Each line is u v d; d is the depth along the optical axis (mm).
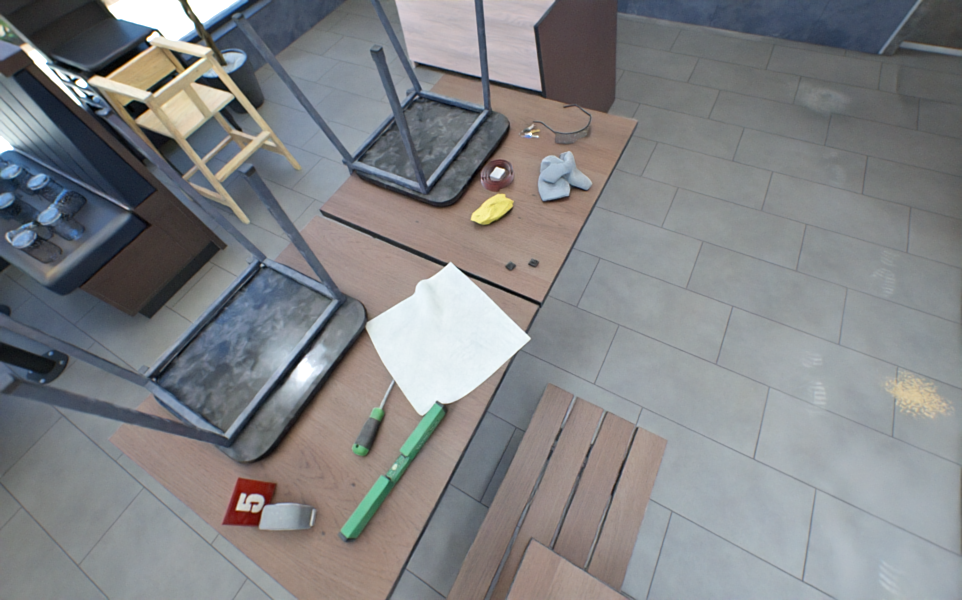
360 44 3177
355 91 2858
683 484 1438
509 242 1108
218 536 1494
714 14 2776
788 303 1746
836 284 1770
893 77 2408
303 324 1004
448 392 907
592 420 1147
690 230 1988
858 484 1388
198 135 2769
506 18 2293
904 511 1338
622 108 2496
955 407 1481
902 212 1925
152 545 1499
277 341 986
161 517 1546
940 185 1983
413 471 829
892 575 1259
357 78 2939
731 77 2549
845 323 1678
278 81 3018
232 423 889
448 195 1177
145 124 1983
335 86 2914
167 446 908
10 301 2169
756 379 1598
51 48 2035
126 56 2106
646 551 1349
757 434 1497
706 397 1581
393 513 793
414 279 1079
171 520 1537
